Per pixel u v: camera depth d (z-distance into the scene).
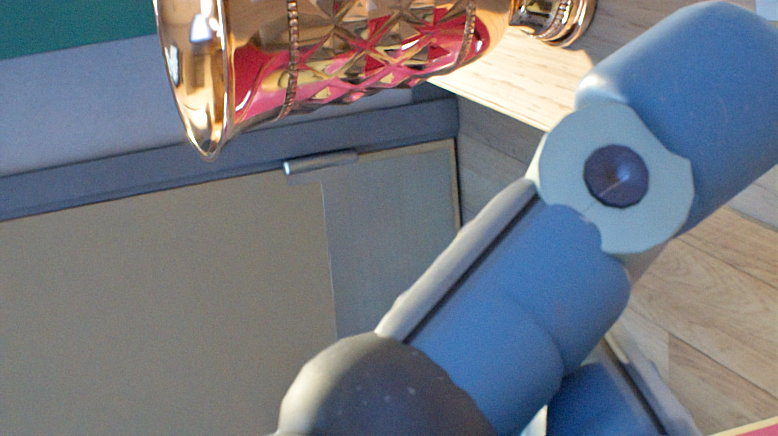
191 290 2.457
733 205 0.353
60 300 2.384
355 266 2.544
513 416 0.118
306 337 2.554
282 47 0.363
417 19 0.376
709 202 0.126
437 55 0.388
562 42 0.417
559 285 0.118
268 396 2.563
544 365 0.118
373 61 0.379
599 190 0.121
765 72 0.125
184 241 2.427
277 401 2.572
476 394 0.115
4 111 2.260
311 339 2.559
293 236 2.490
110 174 2.338
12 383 2.398
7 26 1.852
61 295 2.382
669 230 0.121
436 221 2.571
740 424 1.798
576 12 0.402
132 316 2.435
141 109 2.335
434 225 2.572
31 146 2.292
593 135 0.123
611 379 0.124
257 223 2.461
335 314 2.558
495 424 0.117
